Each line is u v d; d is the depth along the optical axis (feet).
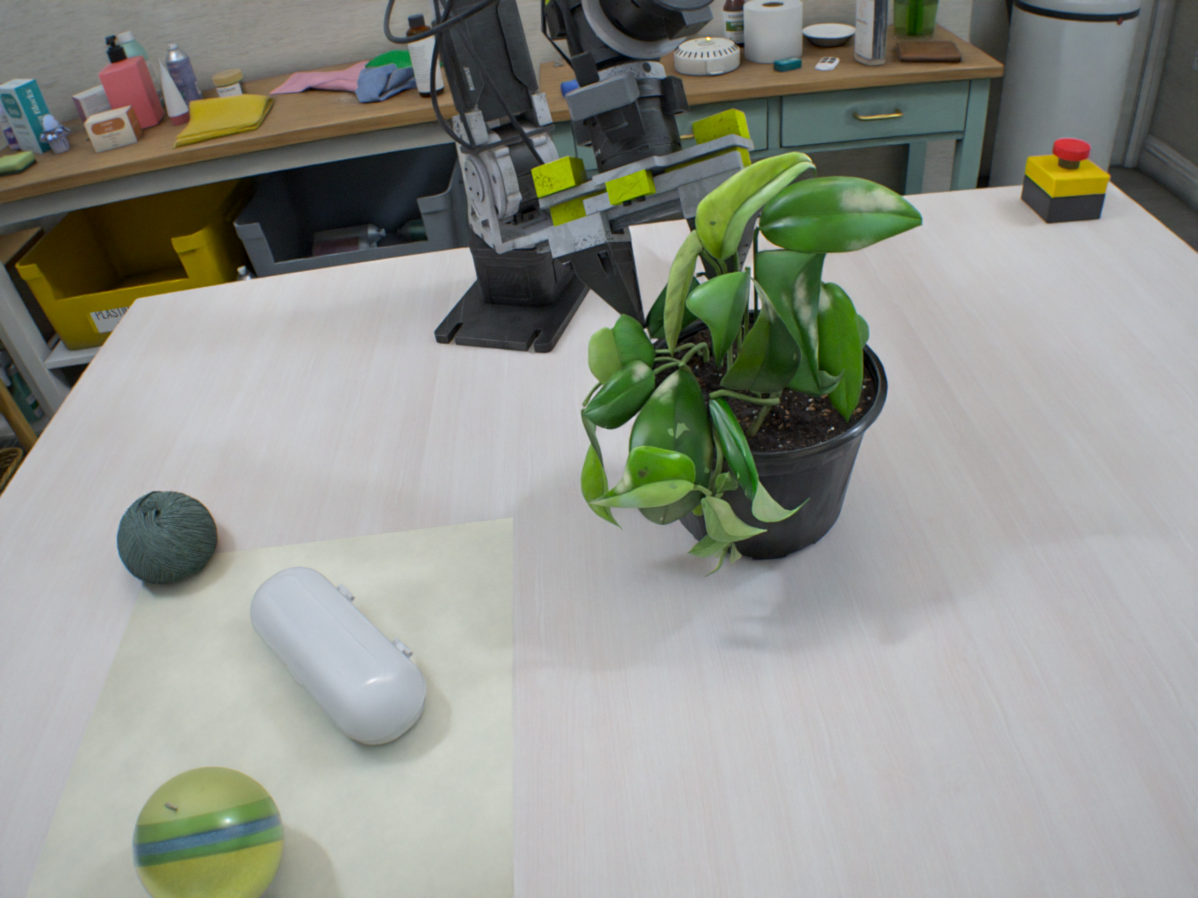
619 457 2.234
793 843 1.402
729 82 4.840
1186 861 1.254
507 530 2.076
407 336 2.841
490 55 2.396
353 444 2.421
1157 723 1.455
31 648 1.952
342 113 4.675
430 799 1.549
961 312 2.557
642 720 1.629
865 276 2.782
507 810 1.516
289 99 5.094
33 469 2.536
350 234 6.048
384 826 1.516
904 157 6.072
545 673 1.742
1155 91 8.336
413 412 2.503
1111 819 1.336
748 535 1.659
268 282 3.307
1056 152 2.853
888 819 1.408
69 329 5.493
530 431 2.365
